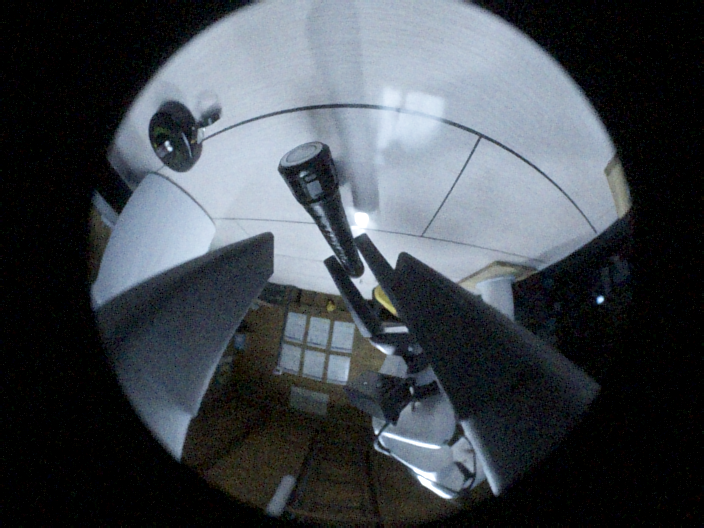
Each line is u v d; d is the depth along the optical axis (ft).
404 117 0.296
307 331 5.066
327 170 0.266
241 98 0.216
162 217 0.411
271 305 4.430
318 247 1.087
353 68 0.189
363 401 0.401
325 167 0.262
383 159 0.430
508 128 0.215
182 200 0.531
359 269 0.725
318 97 0.260
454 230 0.696
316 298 5.429
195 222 0.665
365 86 0.232
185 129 0.190
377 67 0.183
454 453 0.481
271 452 1.617
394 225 0.744
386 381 0.454
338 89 0.242
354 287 0.711
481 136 0.276
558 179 0.235
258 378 4.080
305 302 5.486
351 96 0.259
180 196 0.511
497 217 0.538
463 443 0.535
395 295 0.231
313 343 4.887
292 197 0.634
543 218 0.427
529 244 0.632
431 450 0.419
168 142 0.175
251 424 2.249
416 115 0.284
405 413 0.511
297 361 4.559
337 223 0.392
